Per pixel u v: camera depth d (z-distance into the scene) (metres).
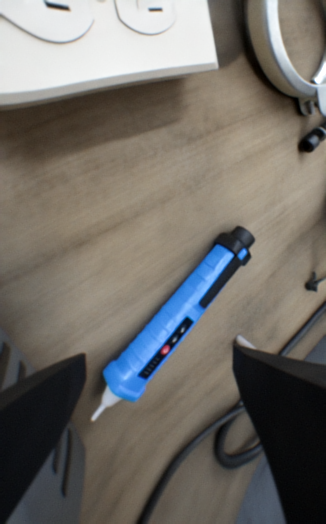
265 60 0.193
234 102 0.200
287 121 0.240
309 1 0.229
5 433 0.059
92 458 0.184
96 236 0.157
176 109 0.173
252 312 0.261
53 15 0.095
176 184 0.183
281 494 0.067
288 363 0.073
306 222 0.289
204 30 0.135
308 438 0.056
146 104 0.161
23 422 0.062
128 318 0.180
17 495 0.069
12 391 0.063
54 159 0.136
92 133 0.145
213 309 0.228
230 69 0.192
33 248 0.137
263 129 0.224
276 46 0.183
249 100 0.209
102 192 0.155
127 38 0.113
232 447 0.289
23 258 0.134
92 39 0.104
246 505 0.318
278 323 0.293
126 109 0.154
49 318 0.147
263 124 0.223
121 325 0.177
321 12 0.241
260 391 0.077
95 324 0.166
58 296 0.149
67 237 0.147
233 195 0.217
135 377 0.165
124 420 0.192
